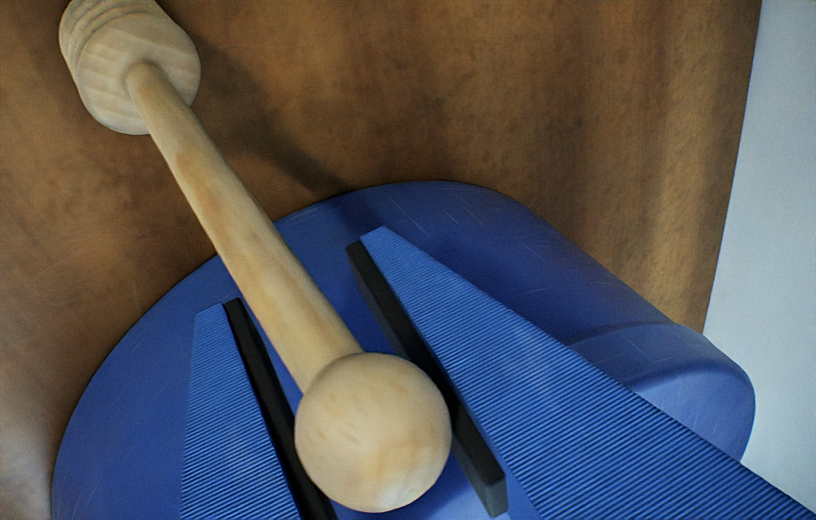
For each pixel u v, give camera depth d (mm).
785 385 323
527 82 189
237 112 148
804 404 317
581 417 55
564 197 227
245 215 71
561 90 198
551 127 205
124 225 148
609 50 200
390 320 68
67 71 124
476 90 181
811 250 269
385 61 161
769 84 249
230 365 67
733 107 255
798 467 343
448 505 108
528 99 193
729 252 316
